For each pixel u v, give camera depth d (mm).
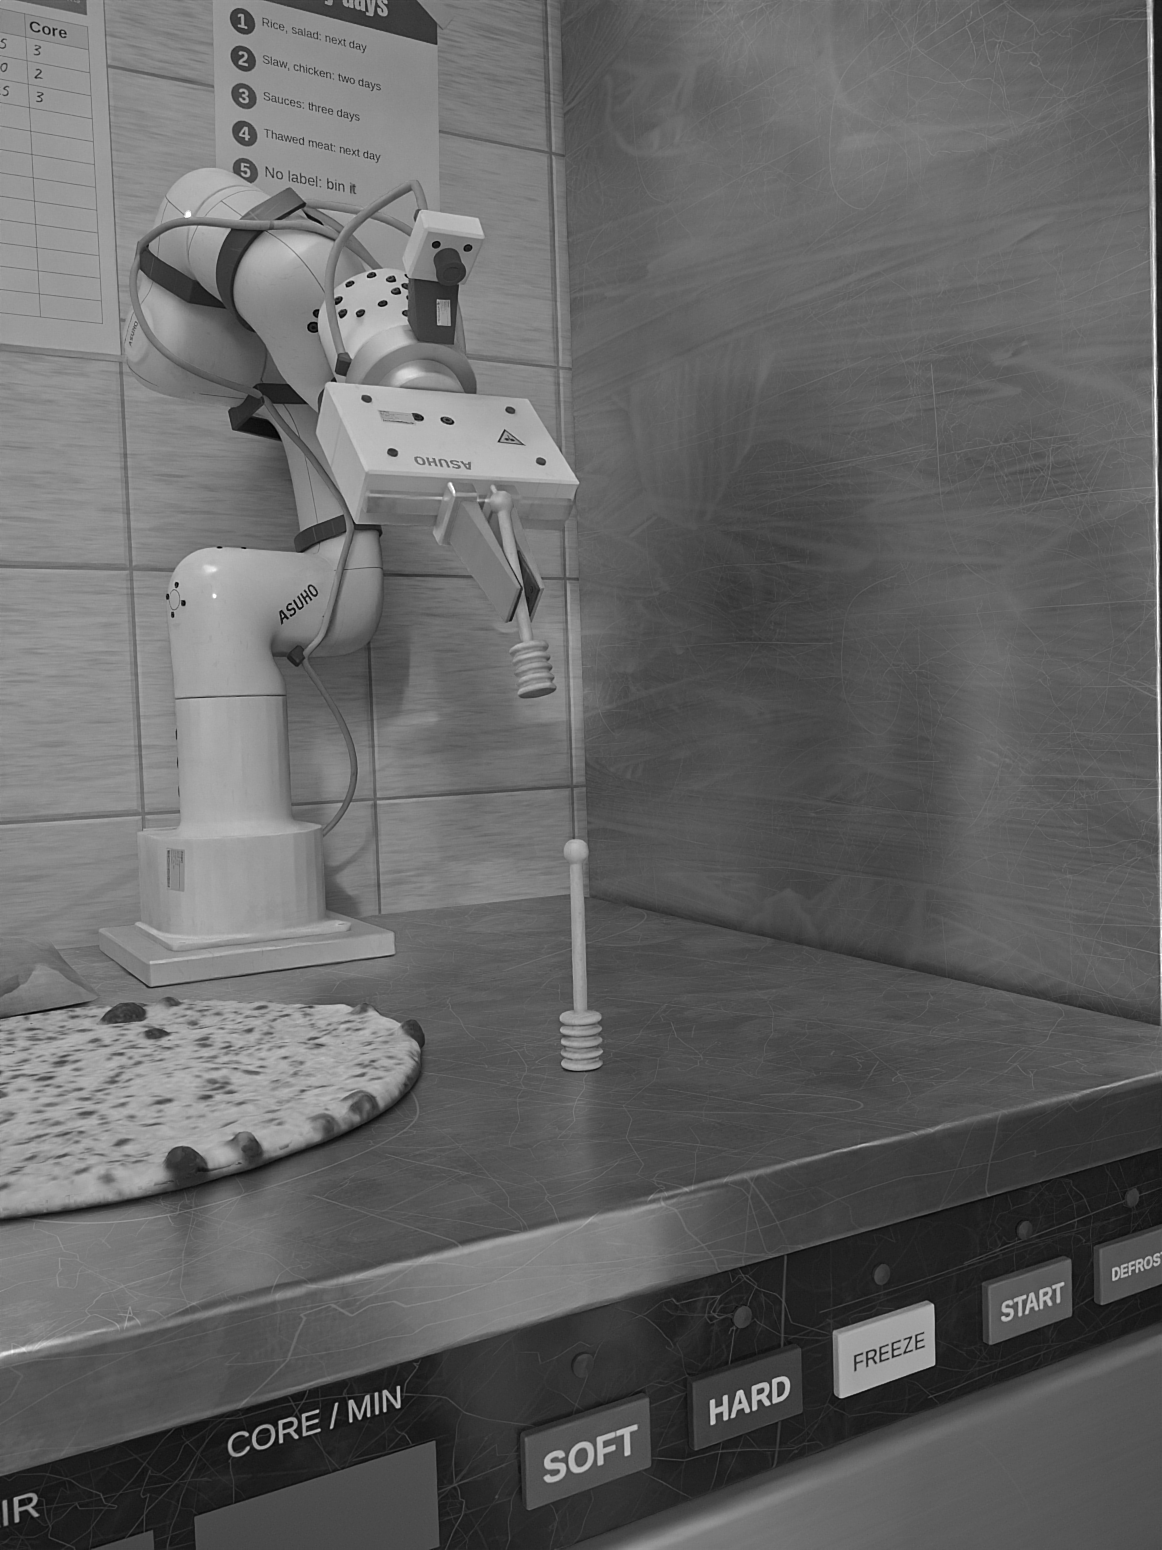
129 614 1061
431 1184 479
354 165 1139
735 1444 489
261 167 1101
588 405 1193
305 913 941
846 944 913
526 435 757
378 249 1152
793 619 946
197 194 896
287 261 825
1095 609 713
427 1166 499
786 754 962
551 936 1003
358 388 735
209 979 875
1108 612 706
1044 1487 564
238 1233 439
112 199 1044
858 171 861
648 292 1094
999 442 767
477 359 1201
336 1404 413
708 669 1045
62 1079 609
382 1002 789
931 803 832
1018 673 764
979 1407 548
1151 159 669
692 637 1063
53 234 1024
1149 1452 596
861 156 858
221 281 867
